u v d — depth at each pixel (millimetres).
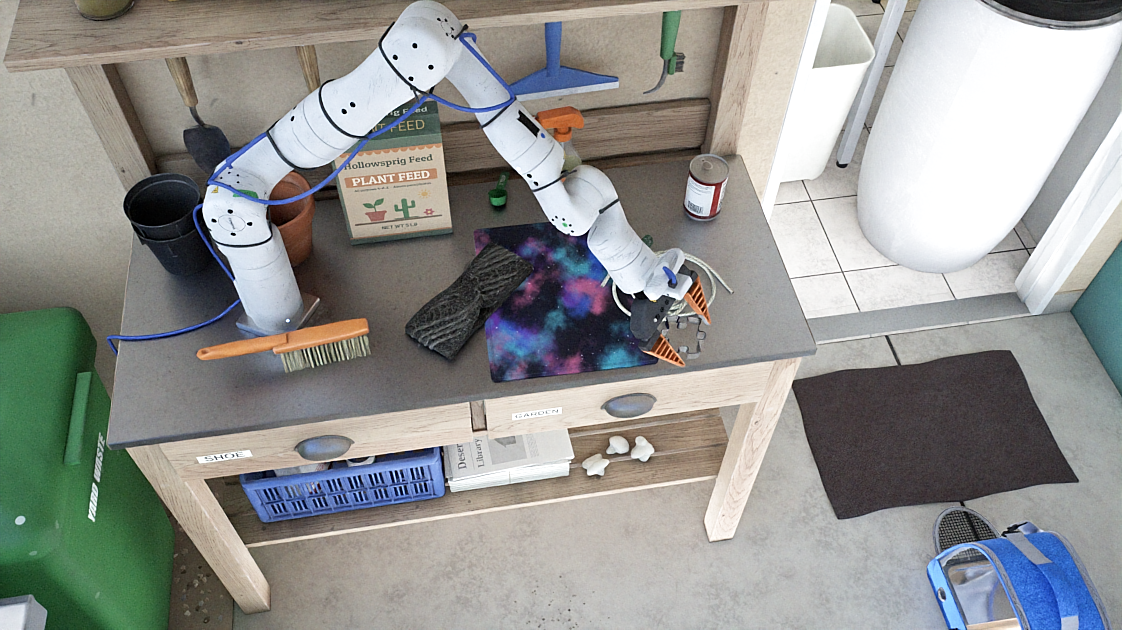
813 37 1867
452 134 1872
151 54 1377
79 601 1737
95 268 2049
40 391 1635
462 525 2438
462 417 1704
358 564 2374
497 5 1438
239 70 1711
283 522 2186
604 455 2298
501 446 2222
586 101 1903
